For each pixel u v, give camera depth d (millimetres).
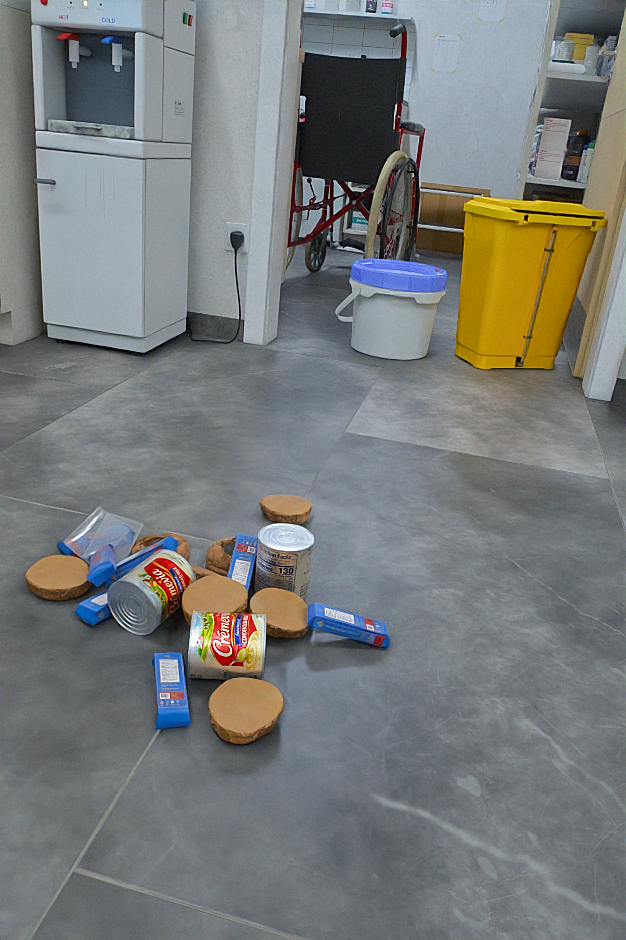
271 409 1834
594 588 1201
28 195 2053
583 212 2184
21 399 1731
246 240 2266
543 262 2239
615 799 800
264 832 721
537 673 987
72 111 2007
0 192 1936
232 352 2269
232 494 1386
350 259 4320
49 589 1013
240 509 1334
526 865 714
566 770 833
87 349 2152
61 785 748
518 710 917
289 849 706
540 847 735
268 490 1416
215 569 1129
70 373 1939
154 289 2103
